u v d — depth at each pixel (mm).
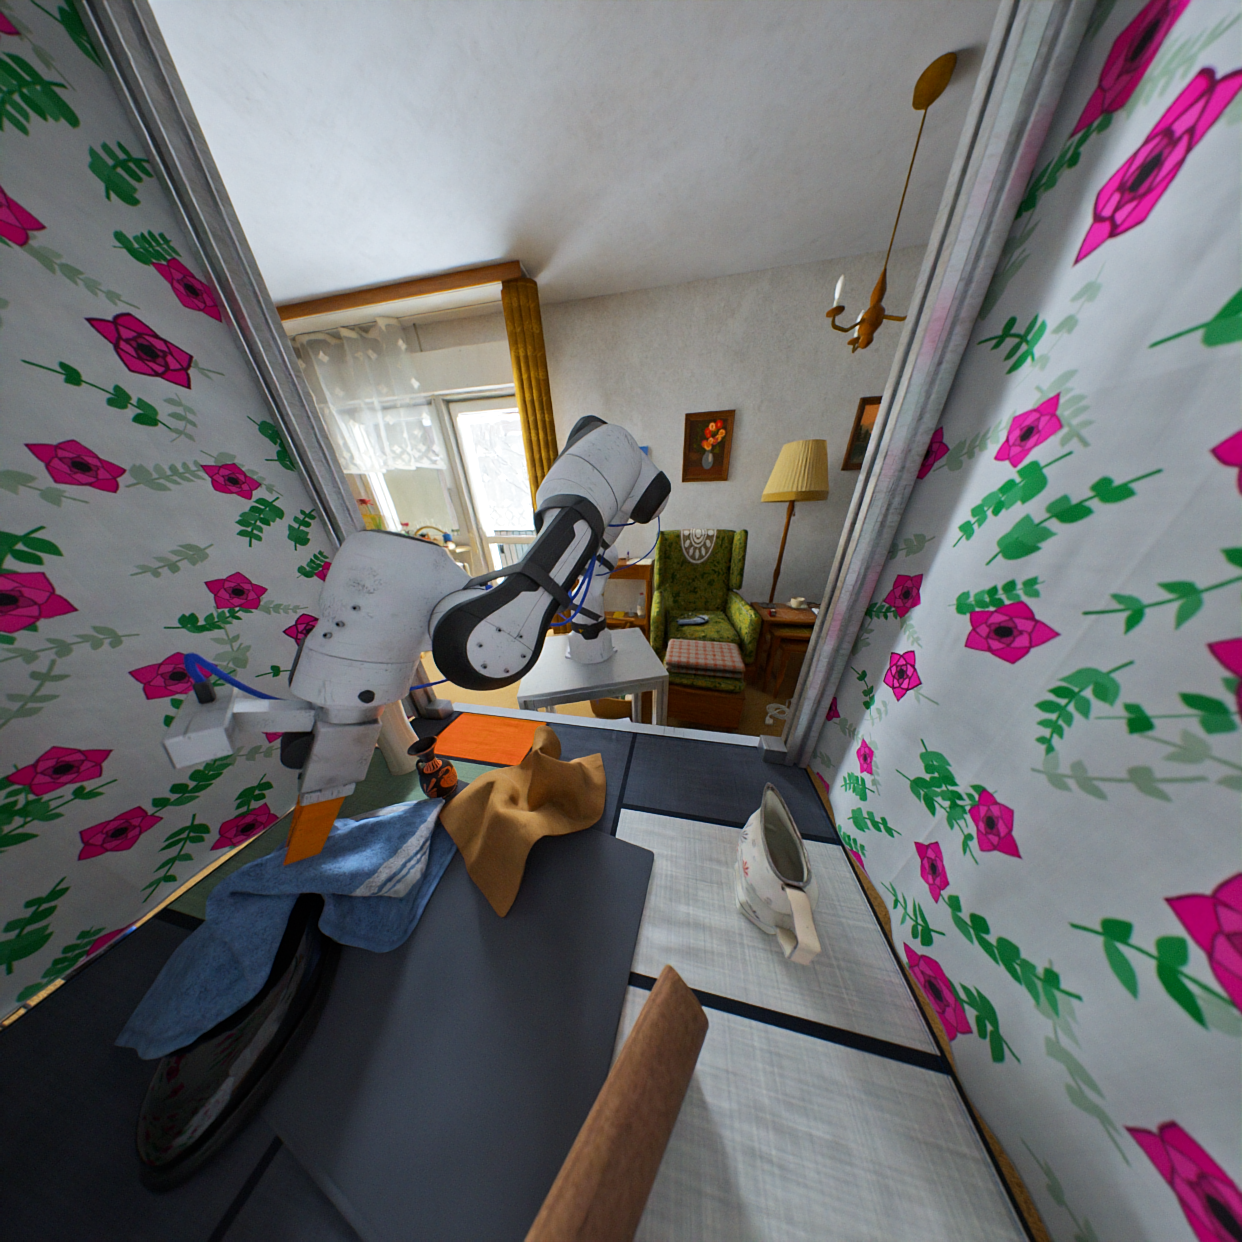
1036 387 201
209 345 340
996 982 206
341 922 287
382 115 1010
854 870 351
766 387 1903
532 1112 210
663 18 823
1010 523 209
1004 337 229
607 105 995
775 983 268
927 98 954
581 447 357
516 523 2648
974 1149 197
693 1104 213
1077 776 167
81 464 274
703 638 1664
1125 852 152
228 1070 202
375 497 2827
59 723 272
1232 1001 119
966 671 237
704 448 2113
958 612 243
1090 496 172
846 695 406
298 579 433
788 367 1840
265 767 407
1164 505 148
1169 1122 134
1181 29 149
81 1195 188
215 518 354
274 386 371
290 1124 208
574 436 406
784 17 825
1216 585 129
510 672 260
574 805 420
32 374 251
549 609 286
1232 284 131
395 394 2245
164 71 281
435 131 1054
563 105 993
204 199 307
